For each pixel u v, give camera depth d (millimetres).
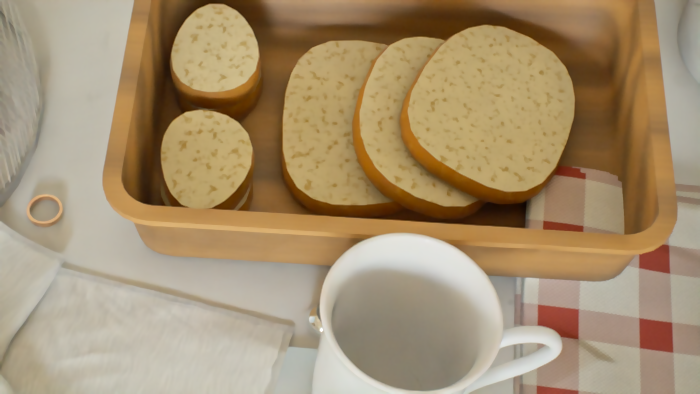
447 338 653
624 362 724
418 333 670
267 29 842
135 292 737
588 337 731
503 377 644
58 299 731
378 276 635
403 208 763
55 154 787
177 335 721
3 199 763
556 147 771
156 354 713
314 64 811
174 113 806
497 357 728
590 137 806
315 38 842
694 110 833
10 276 734
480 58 794
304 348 721
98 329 720
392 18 833
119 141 721
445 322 648
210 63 784
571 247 693
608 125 810
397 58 795
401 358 684
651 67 762
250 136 798
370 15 832
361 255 614
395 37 842
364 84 779
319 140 779
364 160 750
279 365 713
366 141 754
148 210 697
